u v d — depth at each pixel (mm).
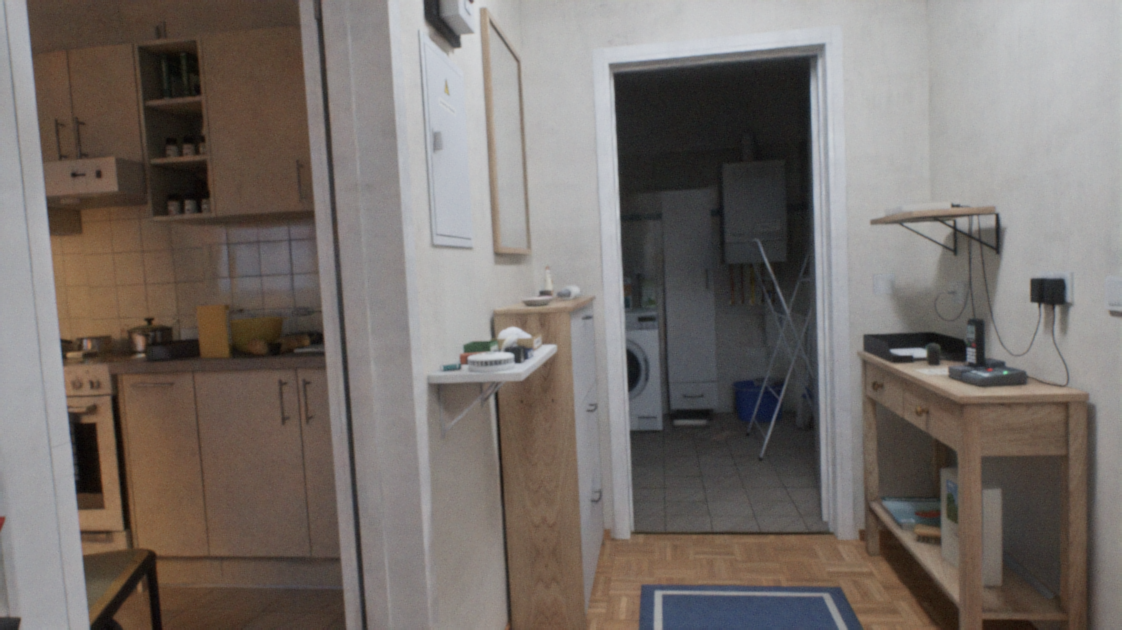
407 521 1498
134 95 2832
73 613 614
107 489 2666
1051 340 1927
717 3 2800
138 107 2837
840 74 2744
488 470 2102
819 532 2964
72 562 615
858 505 2871
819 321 3010
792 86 5162
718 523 3134
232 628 2401
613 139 2972
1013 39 2061
